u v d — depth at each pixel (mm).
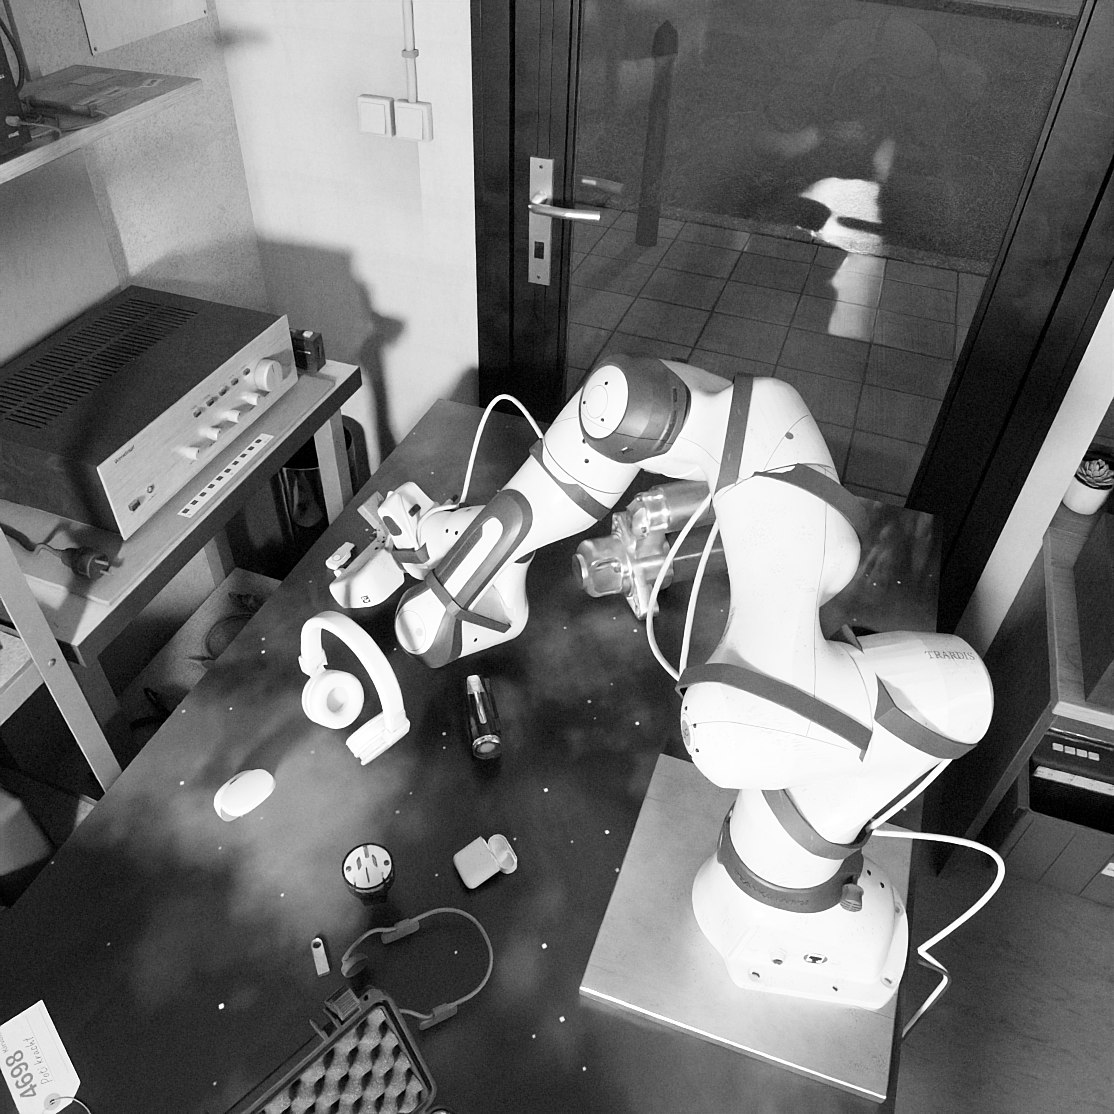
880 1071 831
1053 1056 1551
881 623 1287
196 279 1768
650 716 1155
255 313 1416
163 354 1319
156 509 1237
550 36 1452
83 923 931
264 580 2025
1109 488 1706
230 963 907
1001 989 1639
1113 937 1715
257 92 1694
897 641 714
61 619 1110
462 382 1967
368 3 1516
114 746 1262
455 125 1603
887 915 877
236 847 1003
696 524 1247
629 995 880
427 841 1017
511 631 1148
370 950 923
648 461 861
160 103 1232
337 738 1116
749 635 706
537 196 1610
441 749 1109
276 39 1613
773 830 779
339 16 1547
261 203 1852
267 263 1946
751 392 786
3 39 1237
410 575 1333
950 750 699
